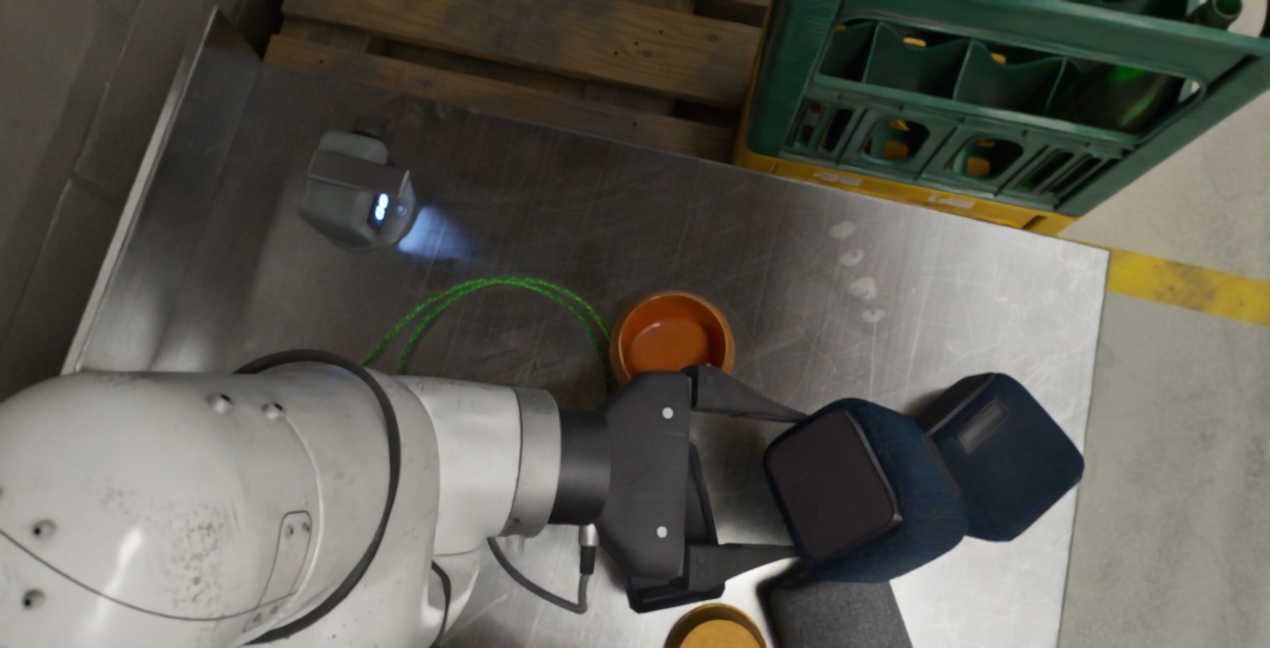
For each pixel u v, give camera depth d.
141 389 0.200
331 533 0.247
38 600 0.173
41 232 1.143
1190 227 1.503
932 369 0.648
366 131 0.645
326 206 0.621
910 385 0.646
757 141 0.974
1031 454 0.555
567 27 1.440
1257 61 0.661
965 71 0.931
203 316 0.665
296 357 0.316
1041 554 0.619
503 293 0.665
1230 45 0.649
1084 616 1.370
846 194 0.679
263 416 0.230
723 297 0.662
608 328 0.658
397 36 1.448
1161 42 0.675
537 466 0.417
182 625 0.189
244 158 0.692
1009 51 1.023
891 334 0.655
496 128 0.694
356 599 0.304
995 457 0.553
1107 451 1.424
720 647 0.582
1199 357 1.455
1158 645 1.359
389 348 0.657
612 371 0.651
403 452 0.307
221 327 0.663
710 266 0.668
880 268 0.666
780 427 0.641
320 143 0.634
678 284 0.665
